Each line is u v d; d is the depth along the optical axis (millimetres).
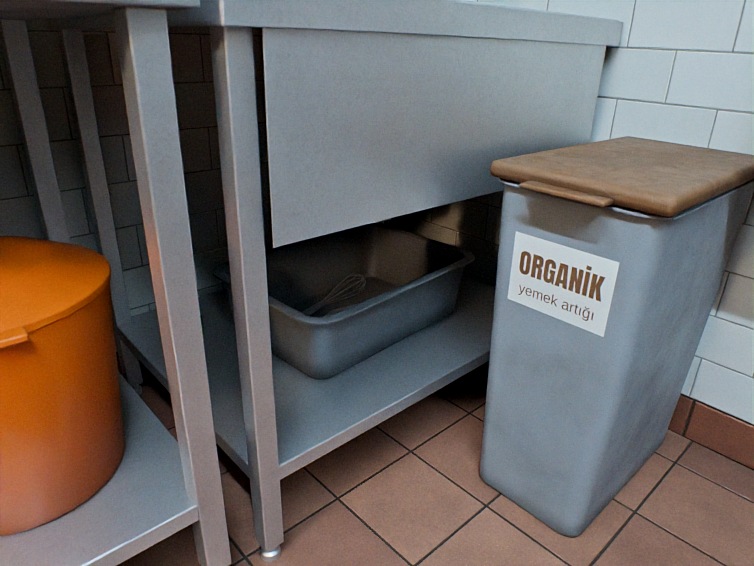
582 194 733
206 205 1349
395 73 729
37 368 635
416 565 918
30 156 1002
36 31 996
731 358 1122
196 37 1200
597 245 766
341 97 681
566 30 960
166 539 948
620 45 1122
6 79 988
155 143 563
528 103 962
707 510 1041
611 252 753
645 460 1148
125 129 1161
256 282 704
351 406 993
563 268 816
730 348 1118
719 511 1039
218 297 1393
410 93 759
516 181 824
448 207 1592
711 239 880
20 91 957
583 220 770
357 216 767
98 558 685
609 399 831
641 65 1102
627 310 763
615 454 941
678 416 1236
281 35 598
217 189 1356
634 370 832
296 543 951
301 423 944
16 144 1033
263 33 583
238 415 959
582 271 794
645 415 994
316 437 912
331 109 677
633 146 1012
